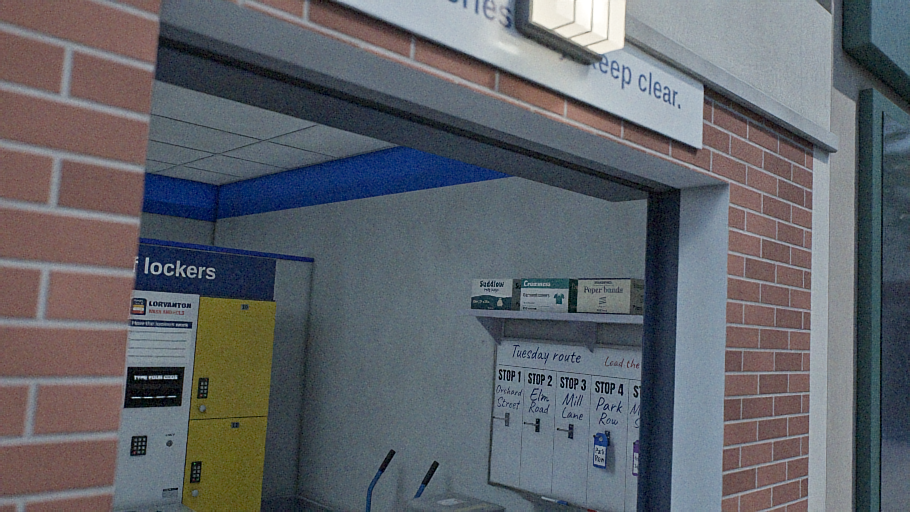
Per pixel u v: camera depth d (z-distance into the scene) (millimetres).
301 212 4887
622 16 1524
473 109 1478
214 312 3647
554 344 3185
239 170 5193
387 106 1515
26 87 851
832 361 2546
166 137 4306
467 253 3667
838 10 2670
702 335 2060
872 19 2623
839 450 2571
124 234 922
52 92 870
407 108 1523
